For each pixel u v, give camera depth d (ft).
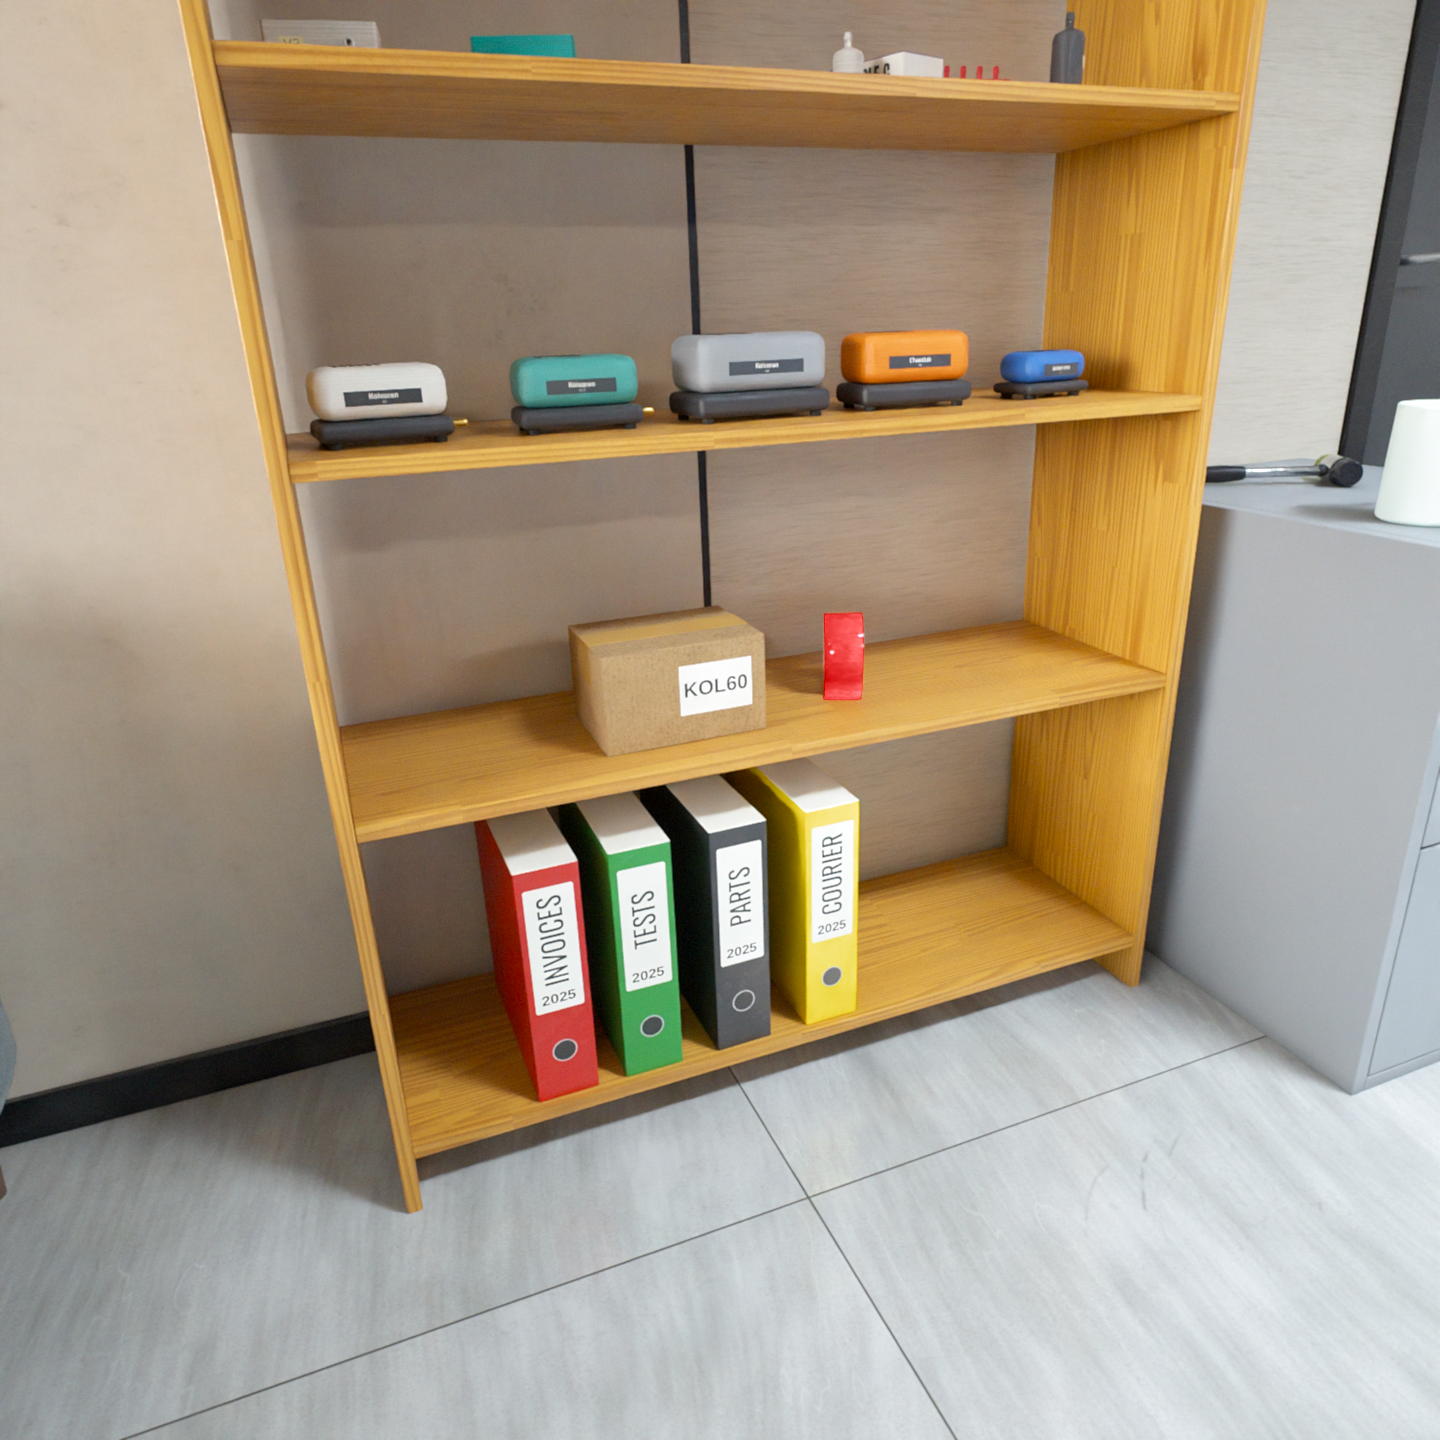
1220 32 3.817
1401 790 3.973
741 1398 3.272
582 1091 4.175
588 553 4.543
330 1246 3.869
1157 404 4.092
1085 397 4.219
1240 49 3.753
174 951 4.432
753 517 4.778
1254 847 4.680
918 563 5.192
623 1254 3.792
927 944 5.062
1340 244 5.529
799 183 4.364
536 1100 4.136
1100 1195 3.971
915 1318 3.512
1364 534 3.943
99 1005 4.387
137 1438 3.218
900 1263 3.717
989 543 5.312
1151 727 4.731
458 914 4.874
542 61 2.917
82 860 4.174
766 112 3.507
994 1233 3.824
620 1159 4.223
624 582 4.648
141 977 4.415
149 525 3.879
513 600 4.486
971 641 5.138
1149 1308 3.518
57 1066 4.405
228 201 2.740
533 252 4.067
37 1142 4.423
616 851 3.882
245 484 3.954
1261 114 5.089
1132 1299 3.552
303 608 3.139
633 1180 4.117
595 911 4.276
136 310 3.649
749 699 4.062
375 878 4.663
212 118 2.670
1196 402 4.160
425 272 3.948
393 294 3.932
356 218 3.807
